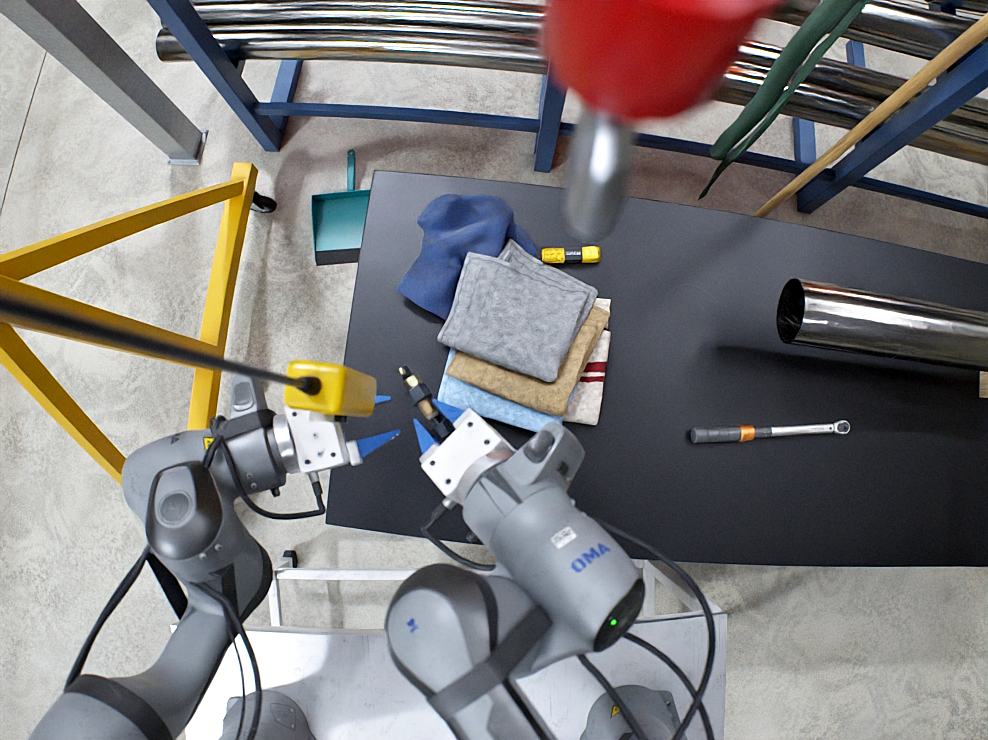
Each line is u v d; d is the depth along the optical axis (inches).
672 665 21.54
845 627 69.37
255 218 74.45
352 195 74.00
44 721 16.19
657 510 40.09
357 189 74.85
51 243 36.27
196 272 73.72
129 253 73.98
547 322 38.91
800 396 40.91
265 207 72.71
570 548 19.83
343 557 70.27
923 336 32.77
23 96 76.63
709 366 41.09
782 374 41.06
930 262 42.03
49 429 71.48
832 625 69.42
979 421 40.75
